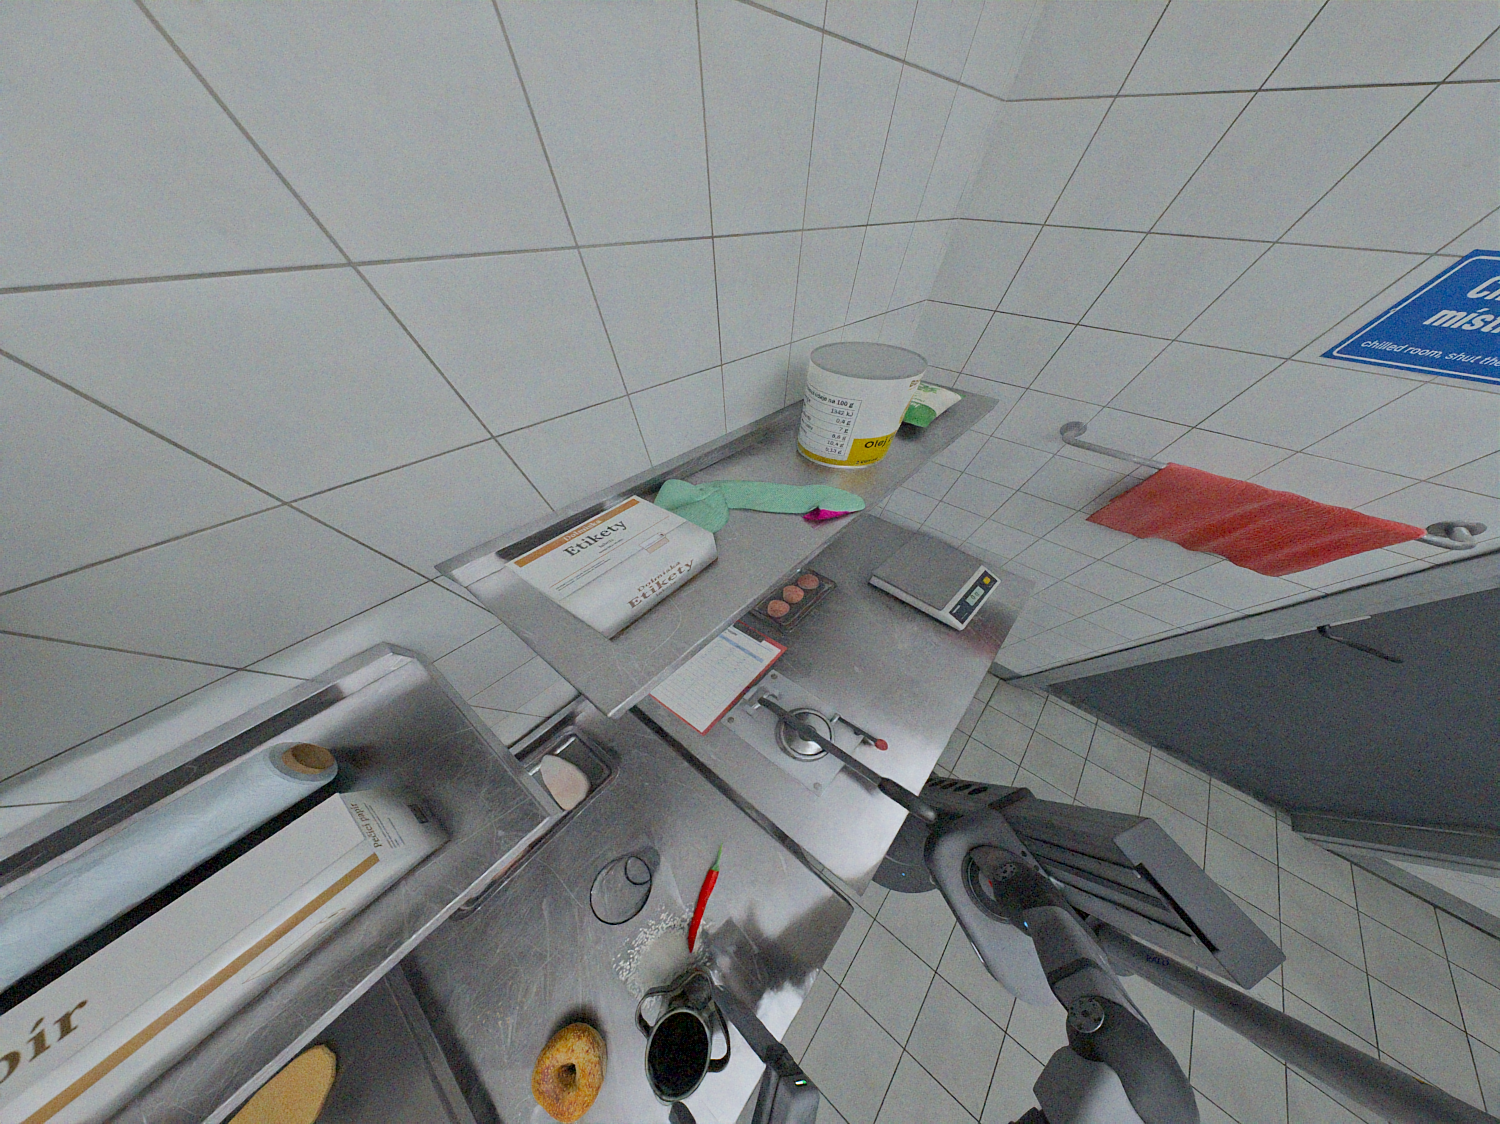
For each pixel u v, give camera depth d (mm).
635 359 392
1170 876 526
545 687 707
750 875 653
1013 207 624
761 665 930
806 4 296
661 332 393
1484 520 579
